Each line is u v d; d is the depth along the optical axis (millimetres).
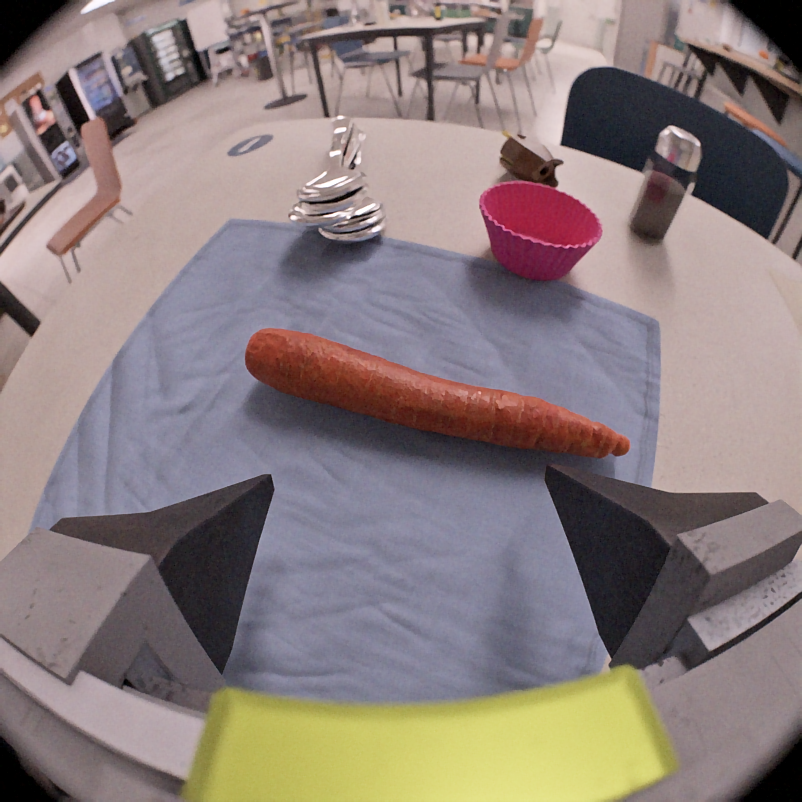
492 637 112
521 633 111
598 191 228
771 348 154
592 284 182
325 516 137
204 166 309
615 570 64
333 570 128
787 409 135
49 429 170
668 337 163
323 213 174
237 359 175
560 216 186
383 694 105
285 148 297
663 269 187
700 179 338
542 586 118
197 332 187
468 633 113
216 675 57
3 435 174
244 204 249
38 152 2538
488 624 114
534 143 206
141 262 234
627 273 185
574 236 182
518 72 2719
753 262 192
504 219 195
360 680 108
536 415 127
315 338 143
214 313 192
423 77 1323
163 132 2862
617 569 63
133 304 210
